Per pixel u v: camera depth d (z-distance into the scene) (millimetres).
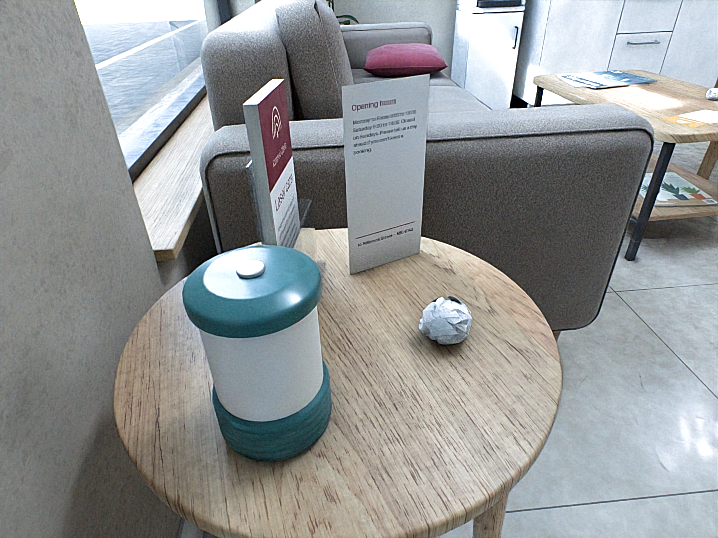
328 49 816
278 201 431
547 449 919
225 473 329
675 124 1309
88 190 520
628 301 1308
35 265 416
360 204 497
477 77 2814
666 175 1676
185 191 886
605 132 762
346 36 2147
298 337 290
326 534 291
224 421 323
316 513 302
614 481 858
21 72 416
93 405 497
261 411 308
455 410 369
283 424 314
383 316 471
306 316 291
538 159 762
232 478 325
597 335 1194
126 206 617
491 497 310
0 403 360
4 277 375
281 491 316
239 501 311
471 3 2616
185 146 1121
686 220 1700
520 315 465
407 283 519
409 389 389
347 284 522
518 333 443
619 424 963
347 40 2152
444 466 328
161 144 1121
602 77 1812
